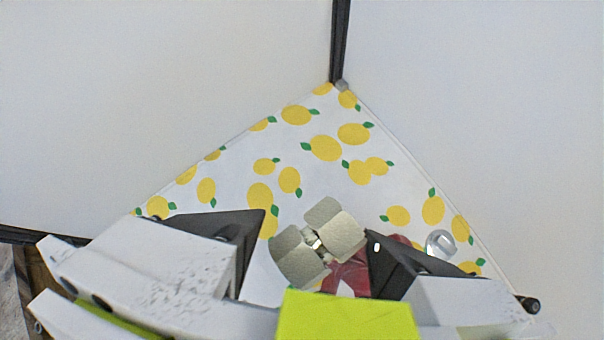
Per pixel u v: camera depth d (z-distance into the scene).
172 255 0.056
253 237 0.100
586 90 0.100
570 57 0.100
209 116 0.324
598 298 0.137
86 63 0.154
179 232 0.065
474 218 0.301
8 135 0.136
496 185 0.233
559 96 0.121
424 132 0.311
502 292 0.060
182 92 0.259
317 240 0.113
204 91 0.281
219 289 0.053
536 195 0.183
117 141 0.245
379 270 0.097
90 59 0.155
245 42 0.257
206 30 0.213
